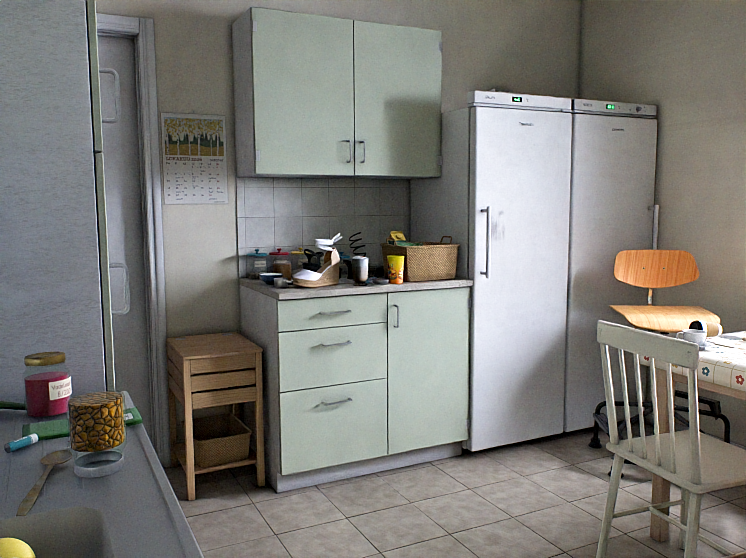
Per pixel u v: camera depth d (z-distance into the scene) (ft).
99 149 4.153
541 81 13.114
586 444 11.391
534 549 7.967
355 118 10.252
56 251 4.098
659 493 8.033
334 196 11.369
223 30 10.290
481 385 10.659
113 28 9.557
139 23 9.709
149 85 9.841
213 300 10.641
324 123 10.034
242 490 9.648
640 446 7.266
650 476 10.056
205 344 9.836
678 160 11.553
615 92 12.722
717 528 8.451
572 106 11.024
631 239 11.823
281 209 10.971
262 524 8.632
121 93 9.907
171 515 2.577
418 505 9.144
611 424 7.307
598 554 7.491
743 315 10.633
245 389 9.527
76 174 4.105
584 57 13.386
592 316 11.588
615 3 12.602
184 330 10.483
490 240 10.211
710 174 11.017
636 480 9.913
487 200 10.352
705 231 11.159
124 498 2.741
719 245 10.942
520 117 10.475
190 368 9.150
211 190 10.437
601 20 12.934
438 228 11.234
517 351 10.919
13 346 4.045
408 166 10.749
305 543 8.143
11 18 3.870
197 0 10.075
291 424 9.324
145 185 10.001
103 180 4.181
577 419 11.674
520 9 12.721
